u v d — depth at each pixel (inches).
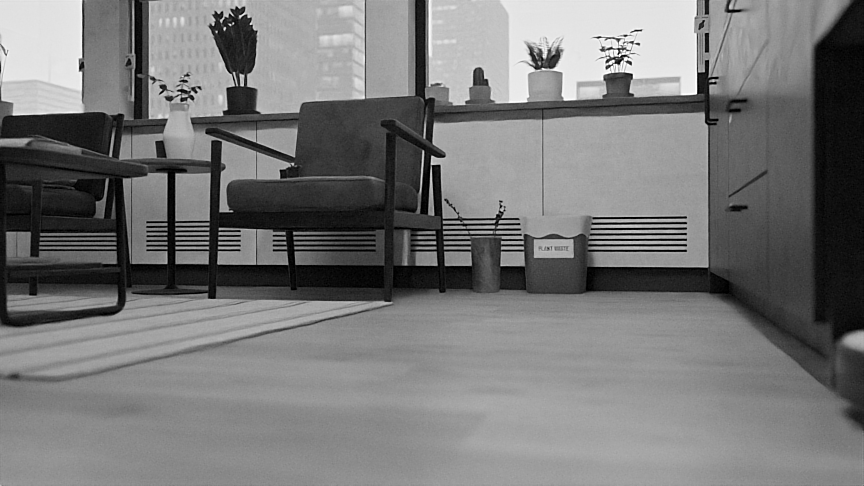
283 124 147.60
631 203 132.02
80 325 75.58
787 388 43.36
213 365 51.81
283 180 110.99
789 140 51.18
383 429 33.84
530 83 136.98
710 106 124.71
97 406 38.70
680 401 39.80
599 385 44.34
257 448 30.70
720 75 105.37
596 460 28.95
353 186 107.22
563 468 27.92
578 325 77.15
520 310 94.73
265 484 26.09
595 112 133.56
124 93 164.79
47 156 73.31
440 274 129.09
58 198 130.69
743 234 78.20
